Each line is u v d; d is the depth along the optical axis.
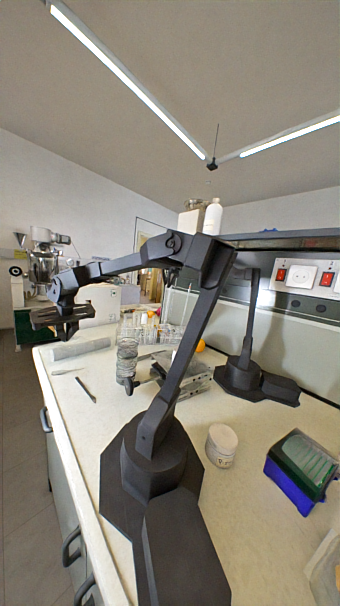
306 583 0.215
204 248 0.180
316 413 0.531
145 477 0.260
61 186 2.832
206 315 0.218
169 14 1.035
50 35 1.205
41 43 1.259
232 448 0.336
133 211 3.852
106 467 0.315
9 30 1.193
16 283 2.070
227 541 0.247
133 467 0.268
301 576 0.220
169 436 0.317
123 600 0.190
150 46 1.213
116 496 0.276
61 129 2.144
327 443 0.429
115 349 0.789
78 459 0.332
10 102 1.814
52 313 0.419
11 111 1.934
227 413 0.492
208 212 0.865
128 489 0.280
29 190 2.571
